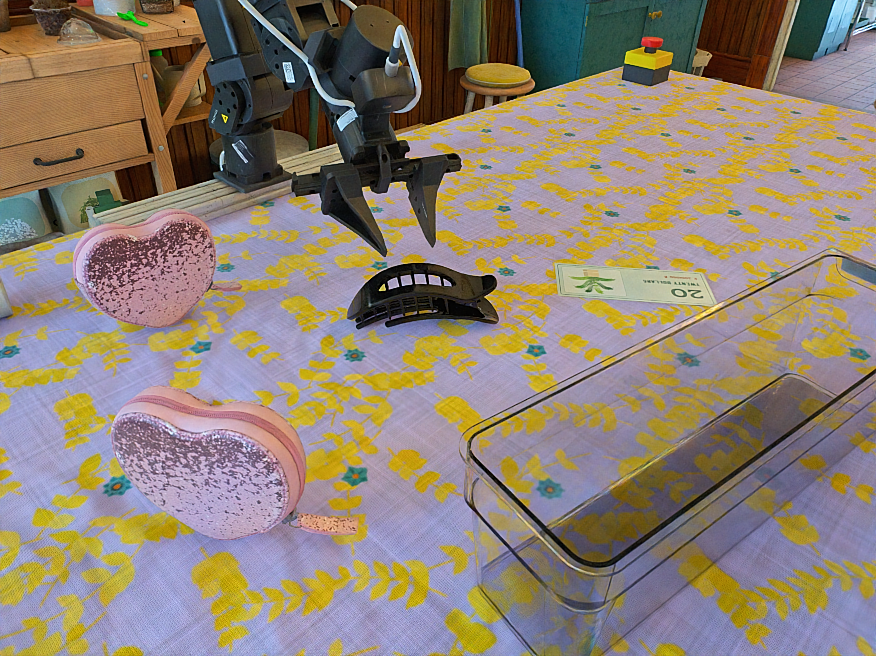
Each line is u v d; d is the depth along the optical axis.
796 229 0.791
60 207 1.870
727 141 1.045
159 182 1.796
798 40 5.347
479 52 2.978
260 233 0.743
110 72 1.586
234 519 0.384
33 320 0.592
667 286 0.672
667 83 1.322
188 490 0.378
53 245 0.706
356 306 0.586
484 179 0.889
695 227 0.788
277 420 0.360
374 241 0.614
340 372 0.545
